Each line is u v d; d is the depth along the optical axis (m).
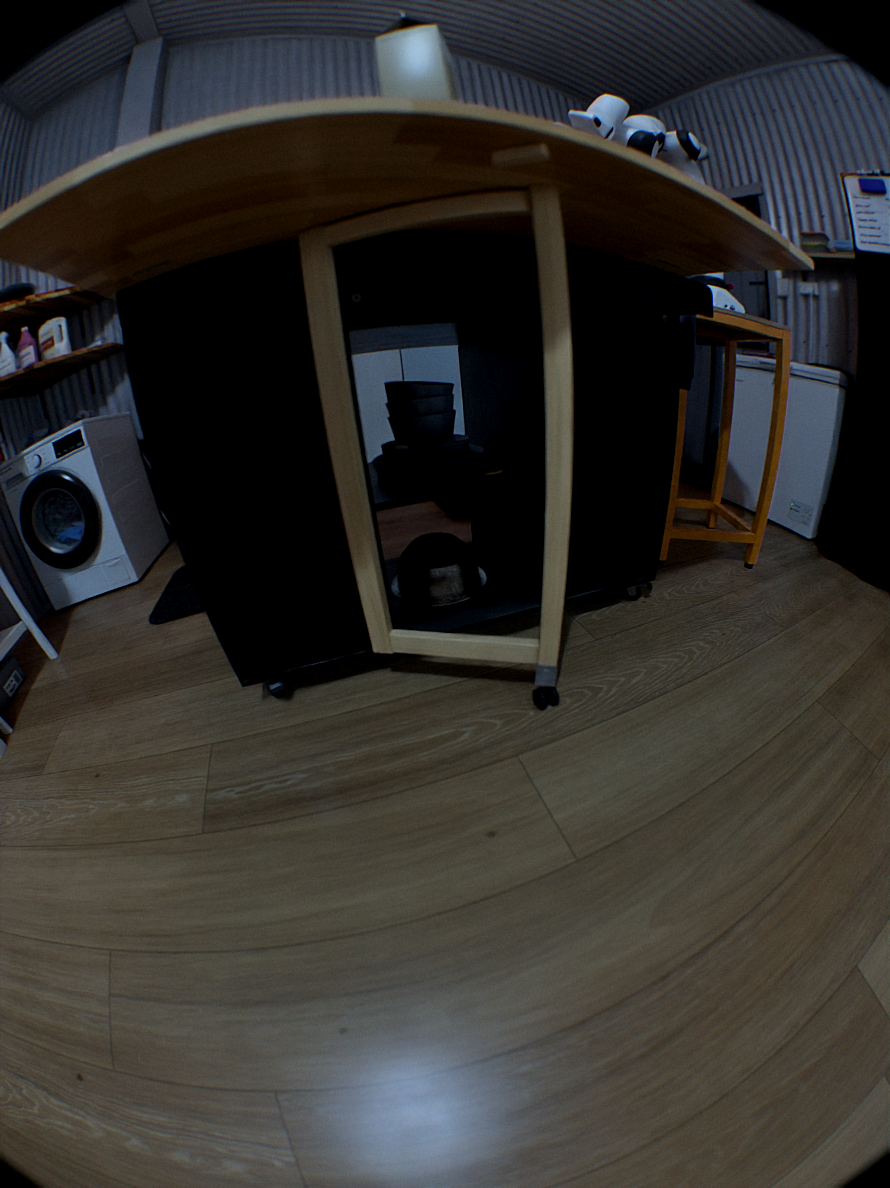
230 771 0.684
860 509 0.938
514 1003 0.334
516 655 0.719
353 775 0.673
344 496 0.608
